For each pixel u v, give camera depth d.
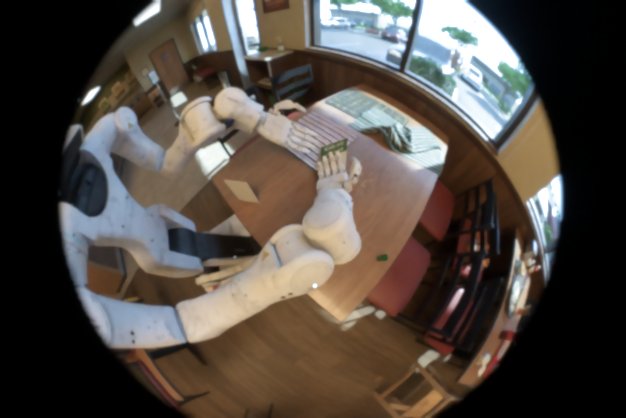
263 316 0.953
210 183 1.460
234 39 1.387
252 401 0.468
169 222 0.367
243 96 0.274
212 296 0.213
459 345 0.215
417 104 0.789
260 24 0.931
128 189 1.529
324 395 0.565
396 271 0.652
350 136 0.669
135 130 0.210
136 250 0.209
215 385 0.509
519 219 0.392
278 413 0.393
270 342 0.852
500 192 0.537
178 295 0.957
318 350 0.822
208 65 2.589
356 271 0.440
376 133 0.679
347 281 0.429
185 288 0.999
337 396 0.548
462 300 0.300
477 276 0.299
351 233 0.234
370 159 0.613
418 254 0.678
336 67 1.015
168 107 2.661
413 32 0.411
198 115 0.234
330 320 0.940
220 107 0.250
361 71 0.903
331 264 0.218
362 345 0.818
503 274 0.467
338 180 0.351
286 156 0.626
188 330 0.167
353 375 0.673
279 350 0.820
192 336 0.159
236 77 2.236
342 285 0.424
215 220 1.289
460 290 0.544
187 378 0.448
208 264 0.513
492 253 0.341
